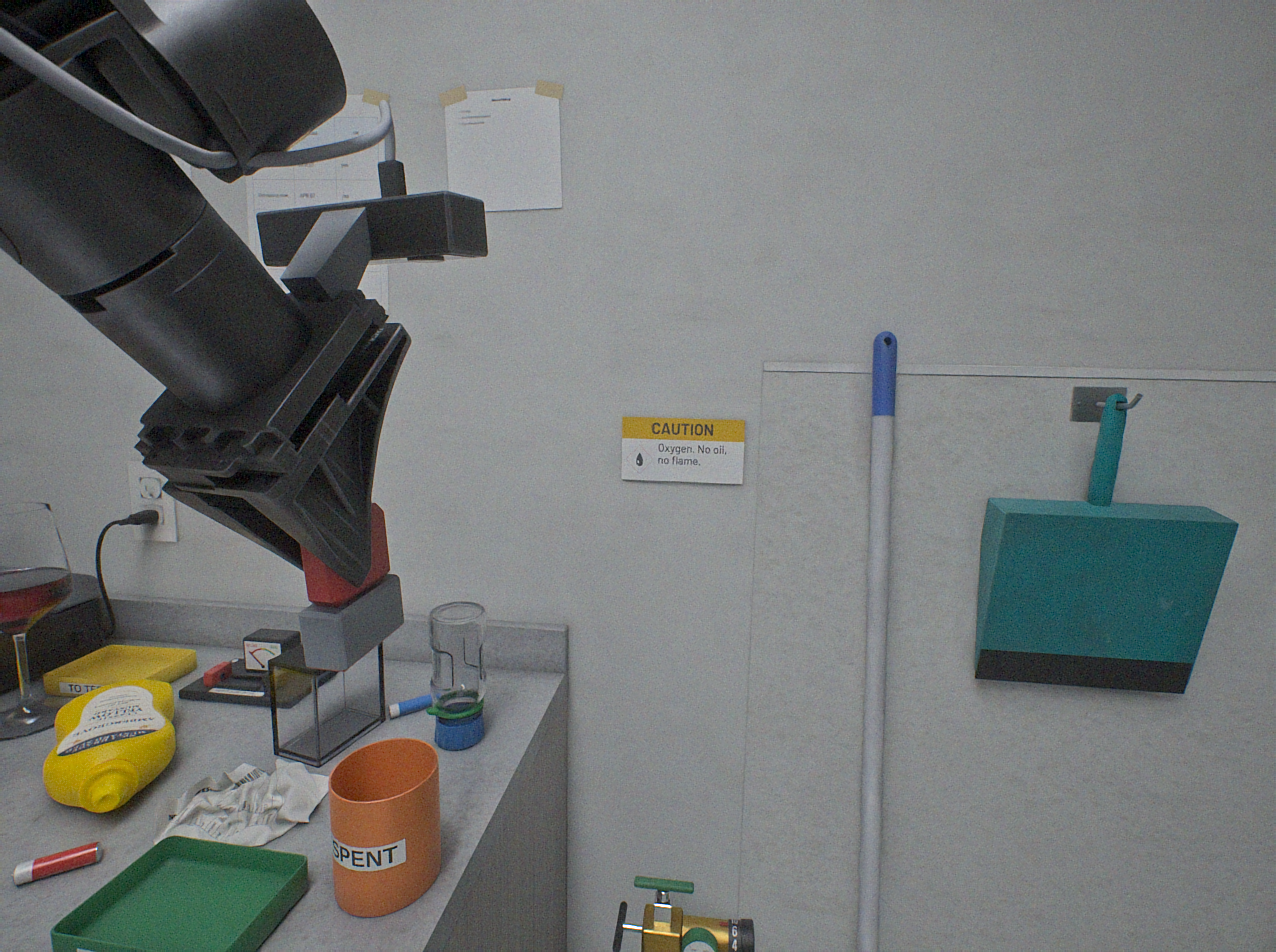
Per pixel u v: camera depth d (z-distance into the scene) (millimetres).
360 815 434
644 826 861
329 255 273
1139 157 683
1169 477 720
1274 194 673
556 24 736
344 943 425
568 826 874
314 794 546
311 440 241
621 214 756
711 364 767
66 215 177
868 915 704
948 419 740
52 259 183
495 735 676
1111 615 707
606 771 856
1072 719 770
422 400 817
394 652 846
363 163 783
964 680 779
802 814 828
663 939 700
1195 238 687
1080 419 722
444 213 273
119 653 820
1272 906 771
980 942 822
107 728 579
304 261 277
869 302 736
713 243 748
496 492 822
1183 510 692
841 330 744
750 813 837
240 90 200
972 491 748
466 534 835
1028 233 706
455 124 764
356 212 287
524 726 695
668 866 864
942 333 731
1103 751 770
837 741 809
